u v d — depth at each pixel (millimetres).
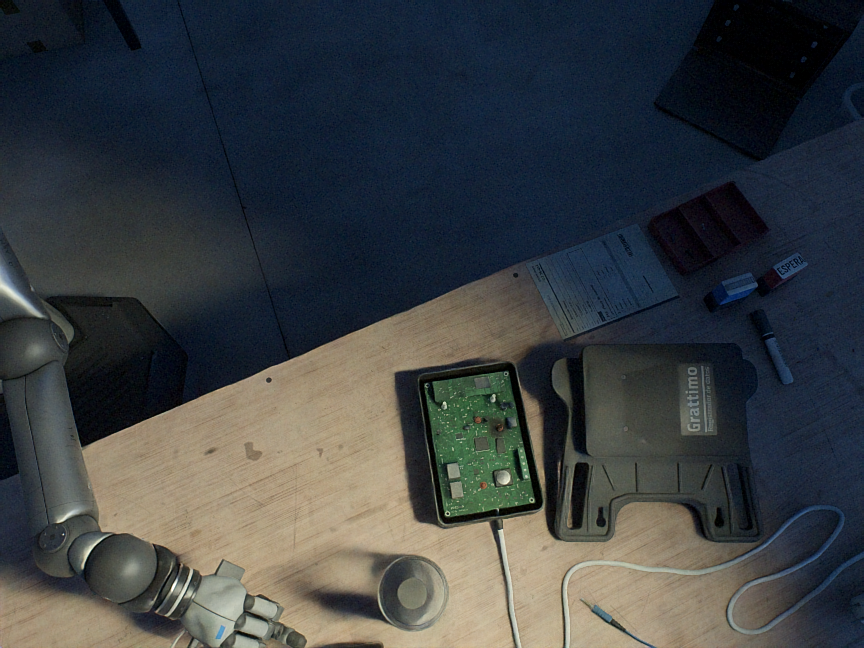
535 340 1067
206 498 973
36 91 2235
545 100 2247
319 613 920
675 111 2215
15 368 881
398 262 2024
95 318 1673
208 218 2070
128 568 763
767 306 1093
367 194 2108
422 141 2182
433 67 2291
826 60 2078
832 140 1212
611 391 943
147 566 780
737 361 950
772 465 1000
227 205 2087
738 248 1116
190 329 1938
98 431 1571
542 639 912
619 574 943
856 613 919
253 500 973
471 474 951
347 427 1013
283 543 952
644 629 918
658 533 963
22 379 882
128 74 2265
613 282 1104
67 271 2000
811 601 933
